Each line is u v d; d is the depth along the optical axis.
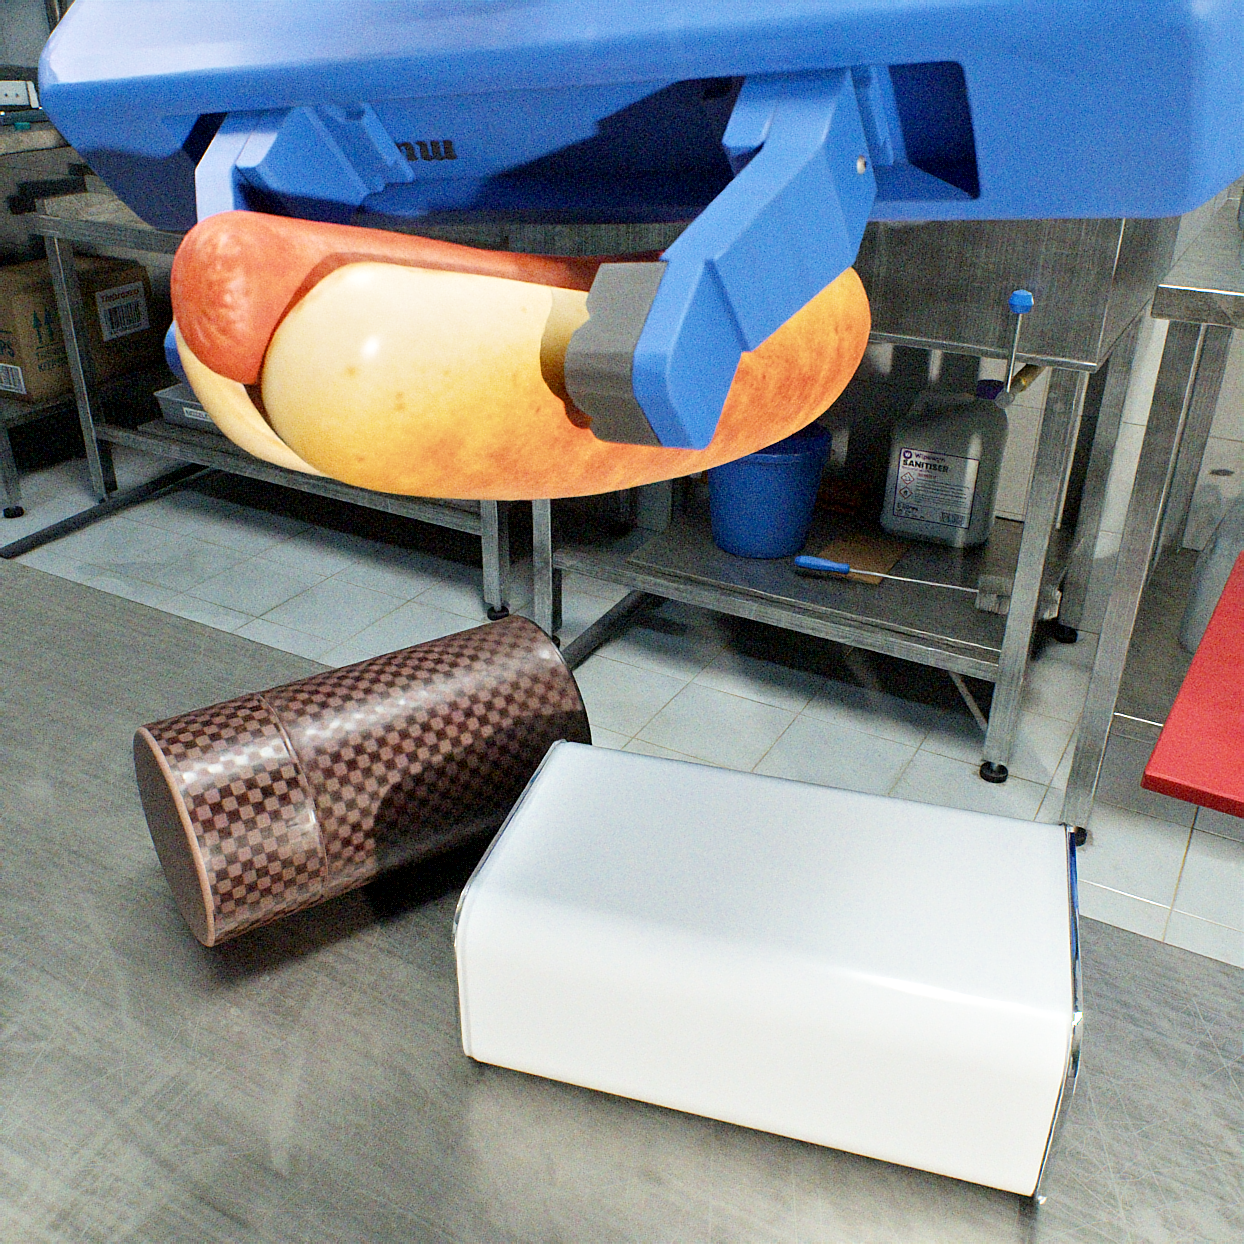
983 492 2.127
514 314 0.157
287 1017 0.421
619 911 0.366
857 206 0.166
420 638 2.324
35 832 0.509
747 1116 0.367
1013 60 0.146
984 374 2.265
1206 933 1.628
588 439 0.172
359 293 0.142
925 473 2.153
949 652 1.880
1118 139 0.151
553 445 0.168
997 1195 0.362
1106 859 1.761
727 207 0.153
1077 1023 0.327
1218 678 0.748
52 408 2.837
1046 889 0.375
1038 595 1.765
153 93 0.204
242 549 2.669
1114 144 0.152
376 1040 0.412
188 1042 0.411
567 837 0.397
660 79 0.166
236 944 0.452
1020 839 0.396
